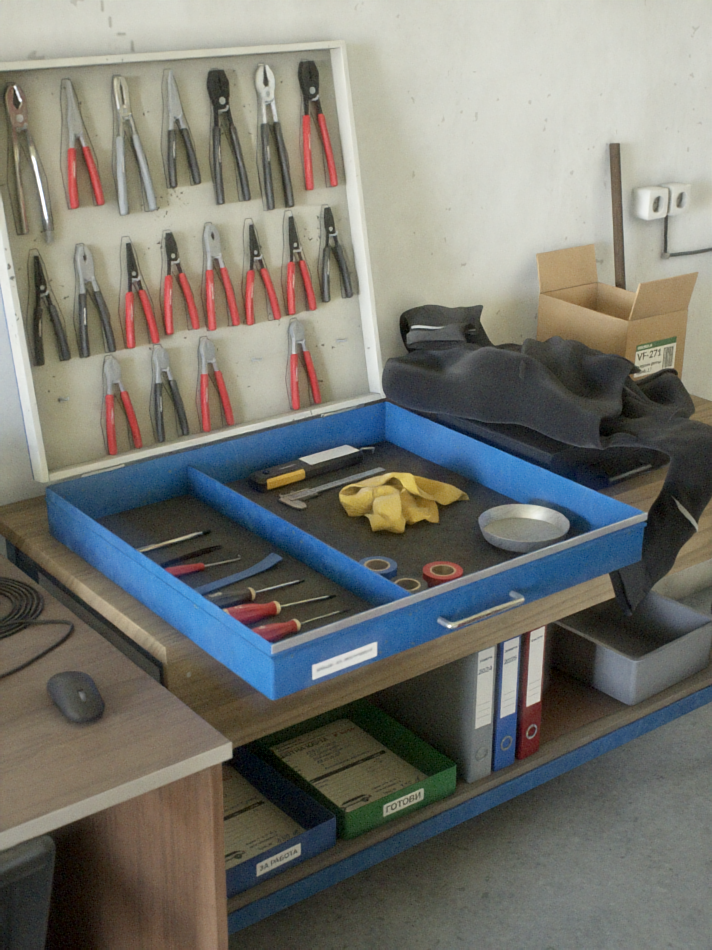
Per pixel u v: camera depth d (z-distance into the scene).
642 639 3.103
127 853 2.154
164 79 2.415
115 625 2.125
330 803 2.451
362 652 1.948
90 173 2.343
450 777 2.551
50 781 1.753
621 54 3.085
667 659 2.884
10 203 2.276
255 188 2.547
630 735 2.834
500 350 2.556
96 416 2.409
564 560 2.158
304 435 2.630
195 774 1.897
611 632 3.131
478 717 2.558
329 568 2.192
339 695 2.260
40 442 2.315
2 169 2.262
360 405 2.933
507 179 2.992
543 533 2.332
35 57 2.278
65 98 2.312
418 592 1.984
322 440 2.661
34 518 2.416
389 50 2.702
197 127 2.463
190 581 2.186
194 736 1.849
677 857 2.818
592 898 2.701
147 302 2.426
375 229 2.815
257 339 2.585
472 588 2.046
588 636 2.897
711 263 3.498
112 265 2.396
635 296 2.851
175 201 2.453
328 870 2.401
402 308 2.922
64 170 2.325
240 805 2.523
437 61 2.781
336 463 2.598
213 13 2.449
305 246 2.625
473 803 2.590
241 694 2.130
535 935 2.603
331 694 2.248
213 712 2.106
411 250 2.889
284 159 2.559
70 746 1.826
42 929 1.634
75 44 2.313
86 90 2.332
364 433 2.720
